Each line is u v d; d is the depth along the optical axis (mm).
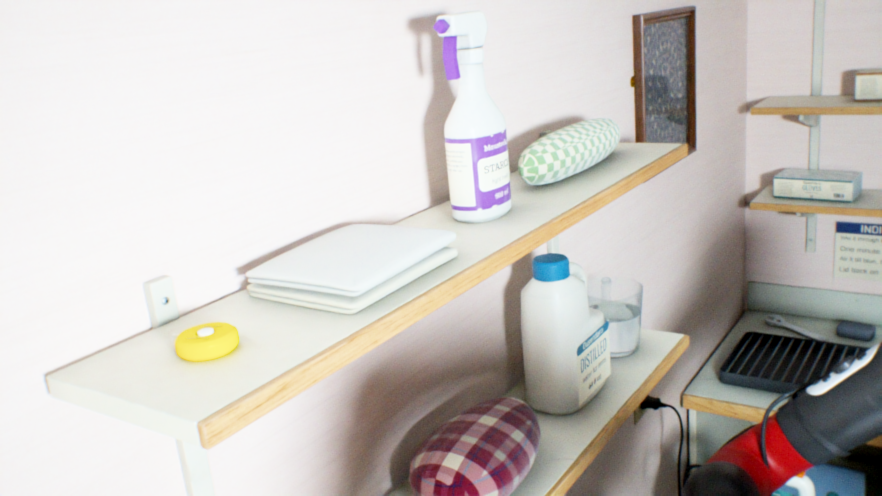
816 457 1039
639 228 1736
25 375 642
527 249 898
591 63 1466
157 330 717
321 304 729
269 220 845
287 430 894
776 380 1999
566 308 1145
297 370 611
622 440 1759
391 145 1004
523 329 1182
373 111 970
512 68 1234
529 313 1163
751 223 2467
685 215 1989
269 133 835
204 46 758
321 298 726
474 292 1197
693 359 2148
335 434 962
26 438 647
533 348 1175
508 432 1011
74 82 656
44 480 663
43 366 654
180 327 719
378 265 745
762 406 1953
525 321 1172
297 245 883
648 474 1923
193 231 766
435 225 975
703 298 2177
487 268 829
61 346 665
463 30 913
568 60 1388
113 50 682
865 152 2238
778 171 2380
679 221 1955
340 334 671
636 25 1603
